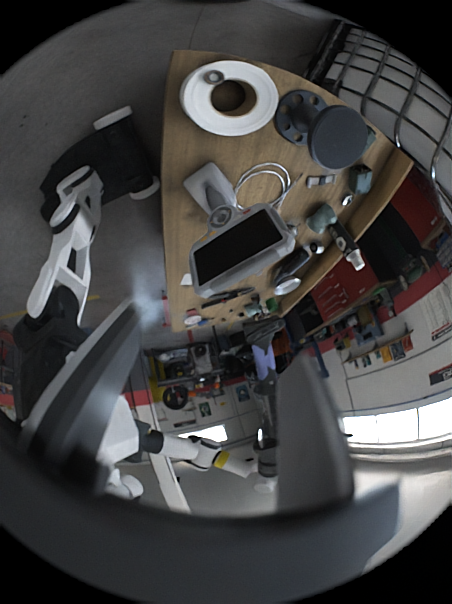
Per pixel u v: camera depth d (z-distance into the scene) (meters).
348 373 2.940
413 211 1.006
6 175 0.476
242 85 0.180
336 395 3.235
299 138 0.304
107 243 1.466
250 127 0.239
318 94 0.185
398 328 1.897
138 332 0.067
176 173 0.349
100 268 1.700
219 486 3.386
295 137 0.302
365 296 1.882
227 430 6.907
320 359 3.313
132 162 0.790
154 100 0.598
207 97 0.177
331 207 0.488
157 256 1.823
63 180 0.644
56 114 0.386
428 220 0.856
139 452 0.440
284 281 0.893
